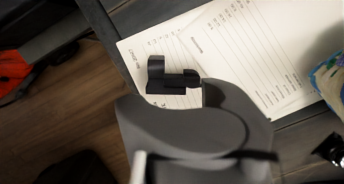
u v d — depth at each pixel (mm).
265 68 279
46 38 401
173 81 263
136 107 130
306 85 285
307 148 323
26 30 341
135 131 108
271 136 89
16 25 303
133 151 125
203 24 263
